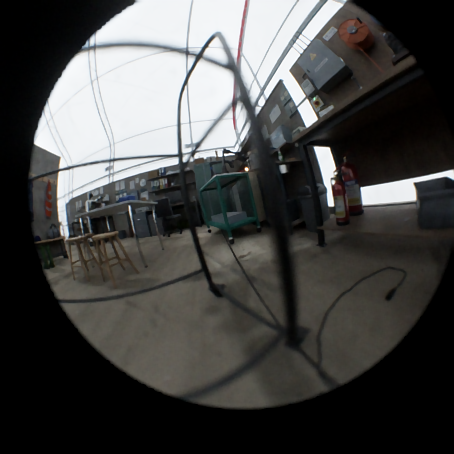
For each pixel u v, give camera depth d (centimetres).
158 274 75.2
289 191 183.2
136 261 98.8
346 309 21.0
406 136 28.0
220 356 15.2
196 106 392.0
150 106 307.9
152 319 27.2
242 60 265.3
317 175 125.2
